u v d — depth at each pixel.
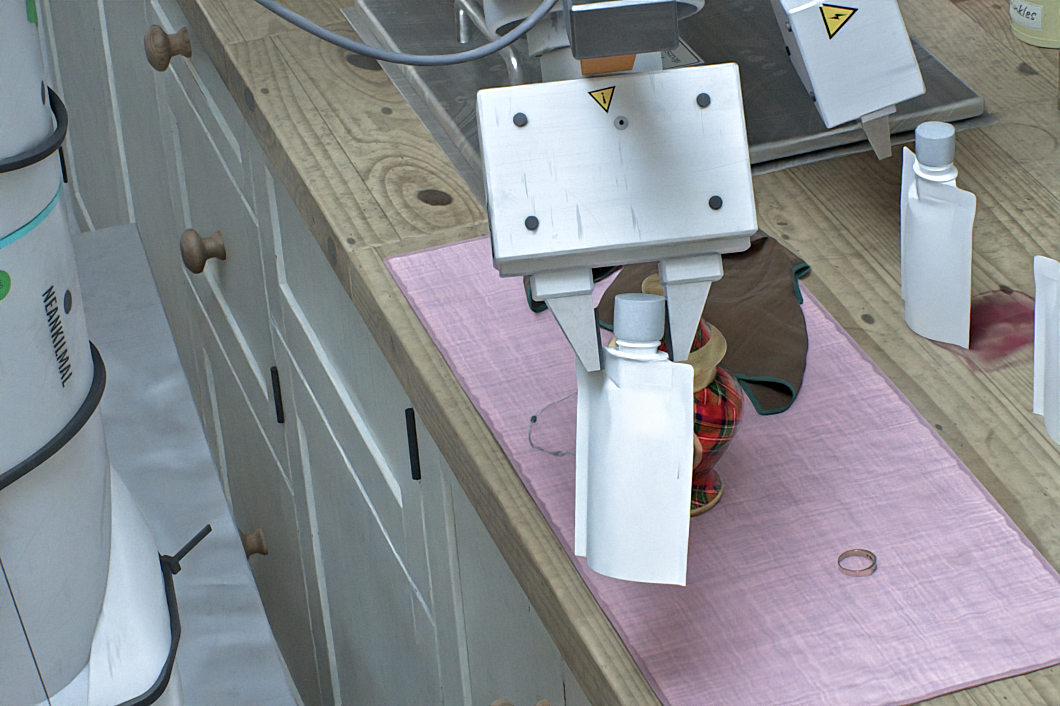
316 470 2.129
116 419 1.833
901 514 1.404
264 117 1.864
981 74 1.845
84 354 0.900
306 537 2.214
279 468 2.270
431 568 1.749
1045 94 1.813
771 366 1.521
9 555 0.888
